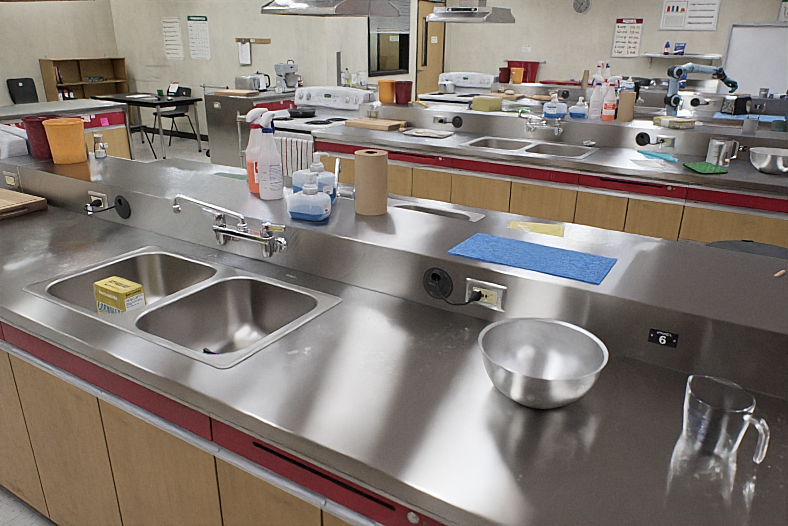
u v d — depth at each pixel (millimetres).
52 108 5633
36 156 2742
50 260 1950
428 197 4229
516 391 1152
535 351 1345
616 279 1476
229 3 8270
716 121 5607
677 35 9135
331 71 7843
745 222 3235
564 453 1084
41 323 1536
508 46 10525
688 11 8956
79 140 2651
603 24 9625
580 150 4064
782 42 7920
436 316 1601
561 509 956
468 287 1573
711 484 1014
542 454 1080
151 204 2184
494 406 1218
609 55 9717
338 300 1681
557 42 10076
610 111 4209
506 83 7319
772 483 1018
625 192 3531
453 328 1537
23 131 2905
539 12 10081
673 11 9057
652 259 1611
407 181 4280
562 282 1453
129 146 6236
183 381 1289
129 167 2597
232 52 8511
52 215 2418
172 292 2060
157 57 9346
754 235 3231
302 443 1122
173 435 1401
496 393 1262
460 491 990
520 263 1558
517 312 1526
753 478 1029
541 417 1185
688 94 6244
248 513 1334
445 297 1624
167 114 8850
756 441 1123
